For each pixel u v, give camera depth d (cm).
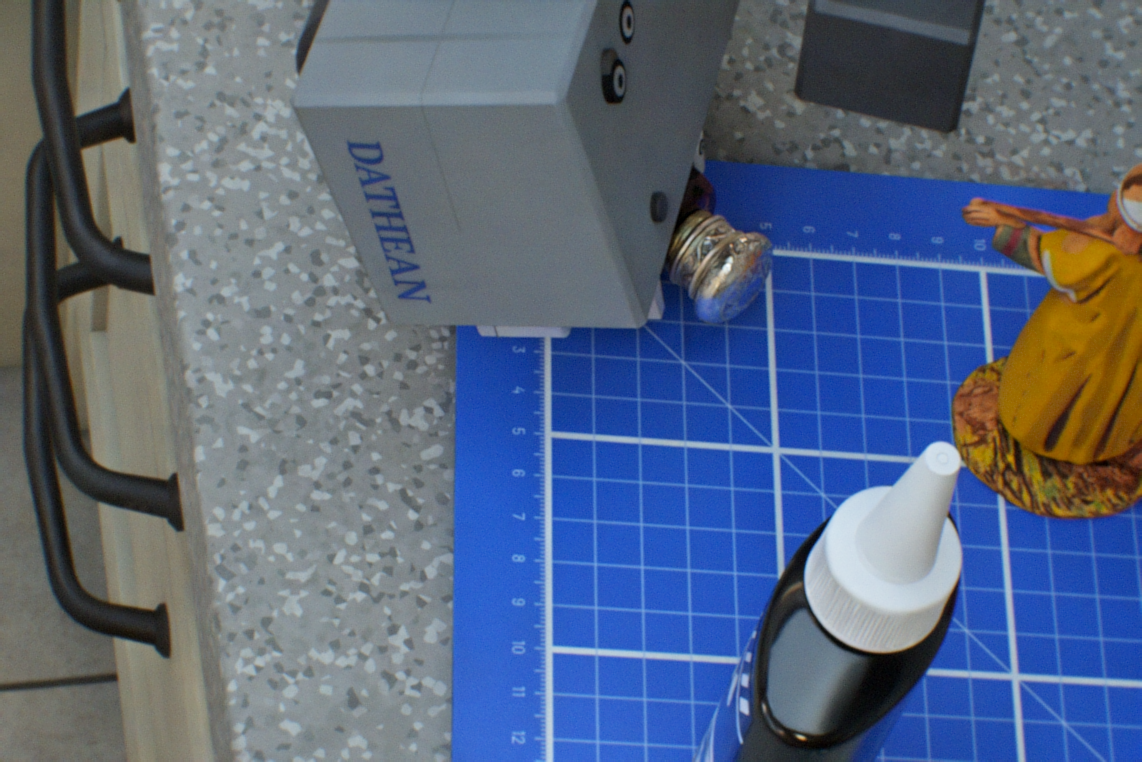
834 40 56.4
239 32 73.8
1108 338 66.4
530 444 69.4
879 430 71.0
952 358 72.2
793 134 74.9
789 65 75.8
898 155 75.1
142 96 74.0
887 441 70.9
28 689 163.0
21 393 171.1
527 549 68.1
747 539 69.1
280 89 73.2
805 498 69.8
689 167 65.0
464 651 66.7
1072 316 66.3
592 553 68.3
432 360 70.4
